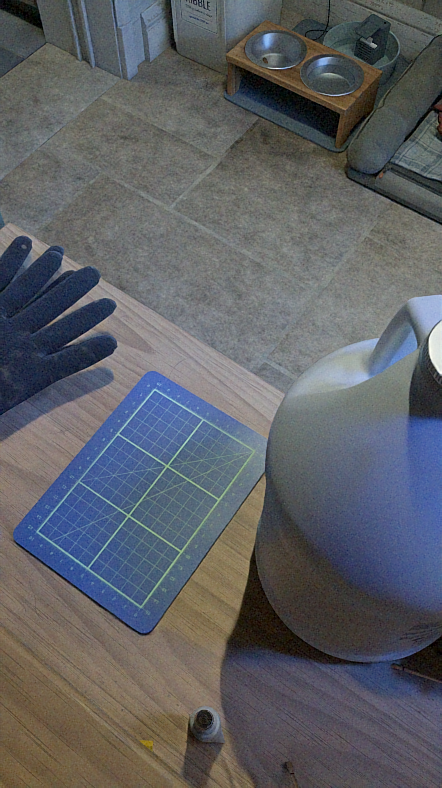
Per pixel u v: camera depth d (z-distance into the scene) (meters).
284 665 0.510
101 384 0.621
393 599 0.341
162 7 2.049
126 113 2.023
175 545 0.550
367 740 0.486
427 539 0.318
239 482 0.573
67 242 1.803
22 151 1.958
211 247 1.789
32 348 0.592
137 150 1.953
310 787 0.473
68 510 0.564
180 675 0.508
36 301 0.613
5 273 0.657
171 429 0.596
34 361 0.586
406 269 1.749
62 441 0.596
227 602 0.532
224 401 0.612
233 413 0.606
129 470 0.579
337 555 0.342
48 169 1.924
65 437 0.598
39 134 1.989
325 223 1.821
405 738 0.486
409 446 0.305
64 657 0.515
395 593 0.338
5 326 0.597
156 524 0.558
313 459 0.342
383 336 0.368
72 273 0.647
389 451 0.310
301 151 1.943
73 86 2.082
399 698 0.499
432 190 1.771
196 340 0.641
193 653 0.515
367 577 0.338
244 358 1.636
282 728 0.491
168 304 1.709
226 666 0.511
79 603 0.533
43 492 0.575
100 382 0.622
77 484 0.574
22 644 0.224
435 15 1.979
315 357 1.634
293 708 0.497
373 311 1.692
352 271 1.748
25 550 0.553
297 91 1.871
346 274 1.744
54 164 1.932
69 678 0.508
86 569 0.542
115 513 0.562
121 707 0.498
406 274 1.742
